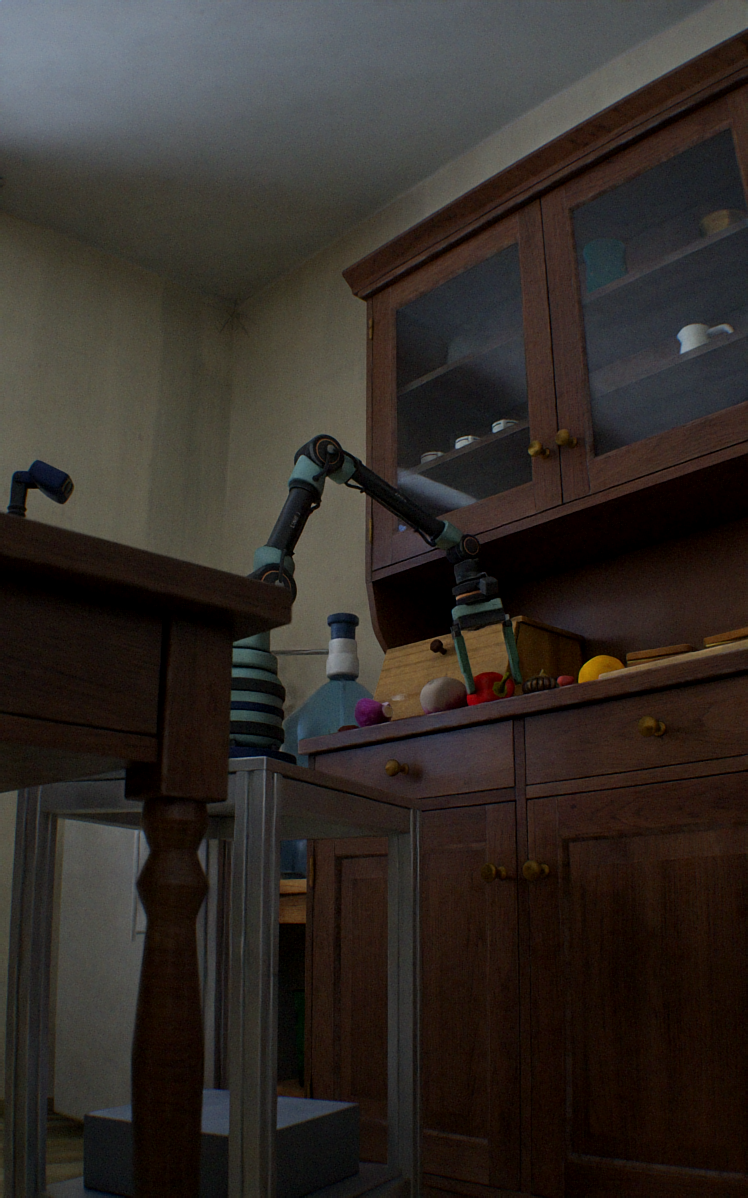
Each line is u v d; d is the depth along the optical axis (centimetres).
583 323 192.7
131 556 69.6
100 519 292.3
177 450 315.3
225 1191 117.6
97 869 236.1
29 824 133.6
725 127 174.7
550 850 156.6
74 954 237.4
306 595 283.8
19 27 222.2
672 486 173.7
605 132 192.5
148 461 307.3
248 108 253.4
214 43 231.2
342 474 171.0
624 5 217.4
